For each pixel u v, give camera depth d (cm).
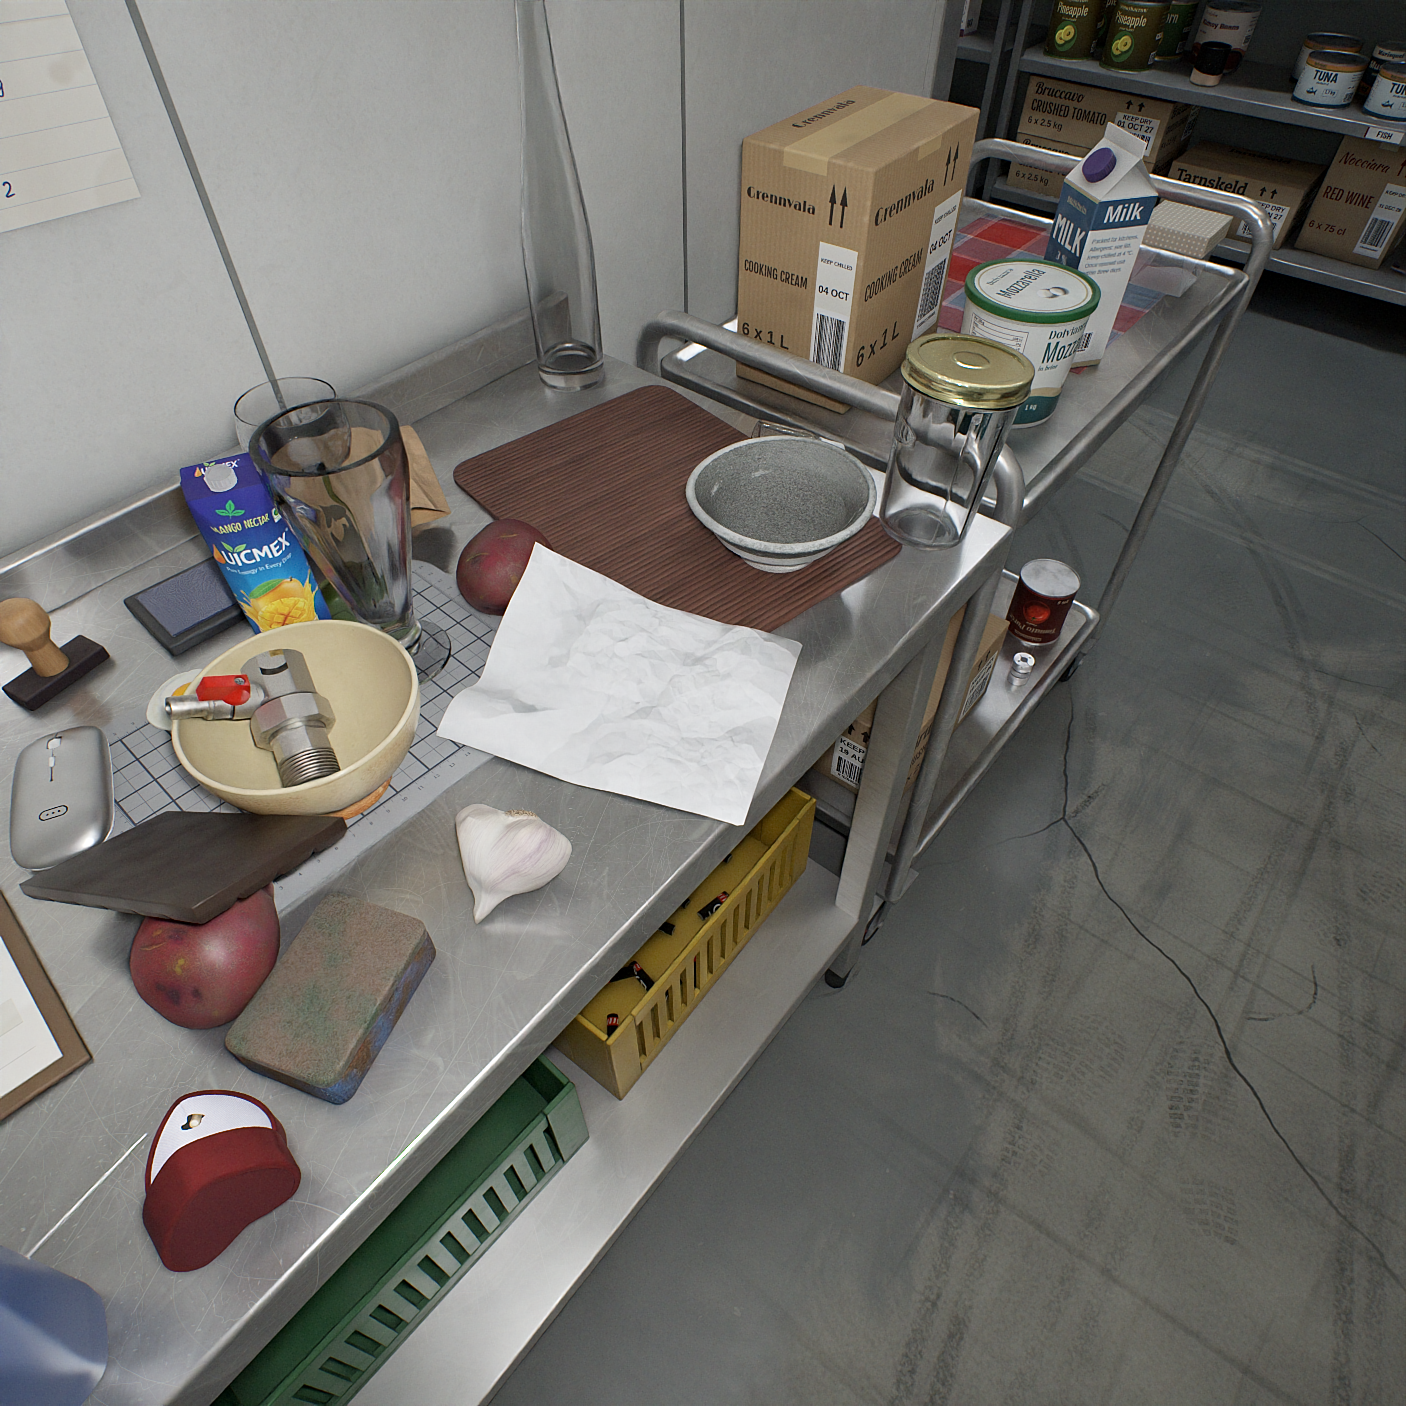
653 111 97.8
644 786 59.6
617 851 57.1
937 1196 123.2
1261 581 208.2
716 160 108.9
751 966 119.5
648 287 110.2
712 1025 114.2
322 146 73.0
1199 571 210.5
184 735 53.6
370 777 52.6
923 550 77.1
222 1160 38.8
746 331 101.7
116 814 58.5
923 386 66.6
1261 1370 110.6
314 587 63.7
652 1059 110.4
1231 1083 133.3
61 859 55.1
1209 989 142.9
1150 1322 113.8
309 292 77.9
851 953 132.3
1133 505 227.3
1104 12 285.0
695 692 65.5
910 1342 112.3
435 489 77.2
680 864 56.5
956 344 70.0
